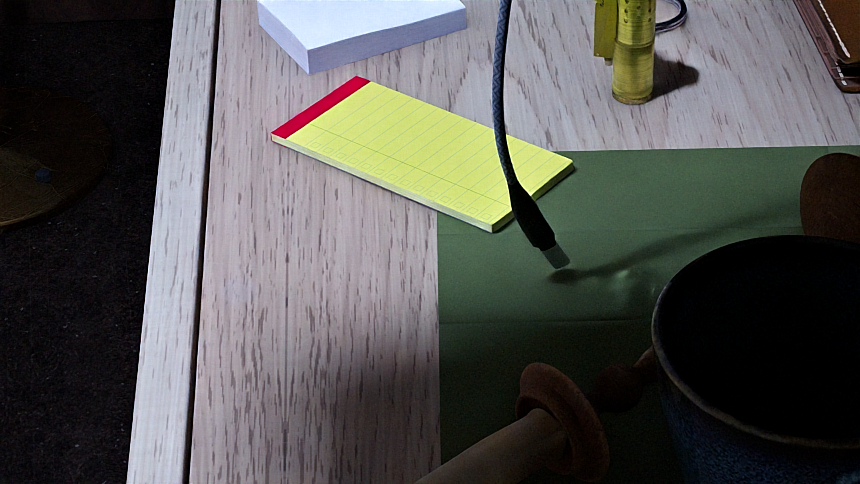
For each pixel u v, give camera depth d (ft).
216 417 2.235
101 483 6.037
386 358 2.309
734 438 1.845
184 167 2.632
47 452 6.150
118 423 6.248
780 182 2.568
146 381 2.294
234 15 2.926
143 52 7.984
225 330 2.355
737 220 2.505
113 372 6.441
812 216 2.311
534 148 2.612
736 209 2.523
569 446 2.092
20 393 6.369
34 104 7.604
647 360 2.154
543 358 2.303
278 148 2.652
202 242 2.542
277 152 2.645
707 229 2.491
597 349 2.313
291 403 2.251
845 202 2.262
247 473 2.163
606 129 2.673
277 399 2.257
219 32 2.891
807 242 2.033
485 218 2.493
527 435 2.067
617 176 2.585
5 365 6.479
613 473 2.150
